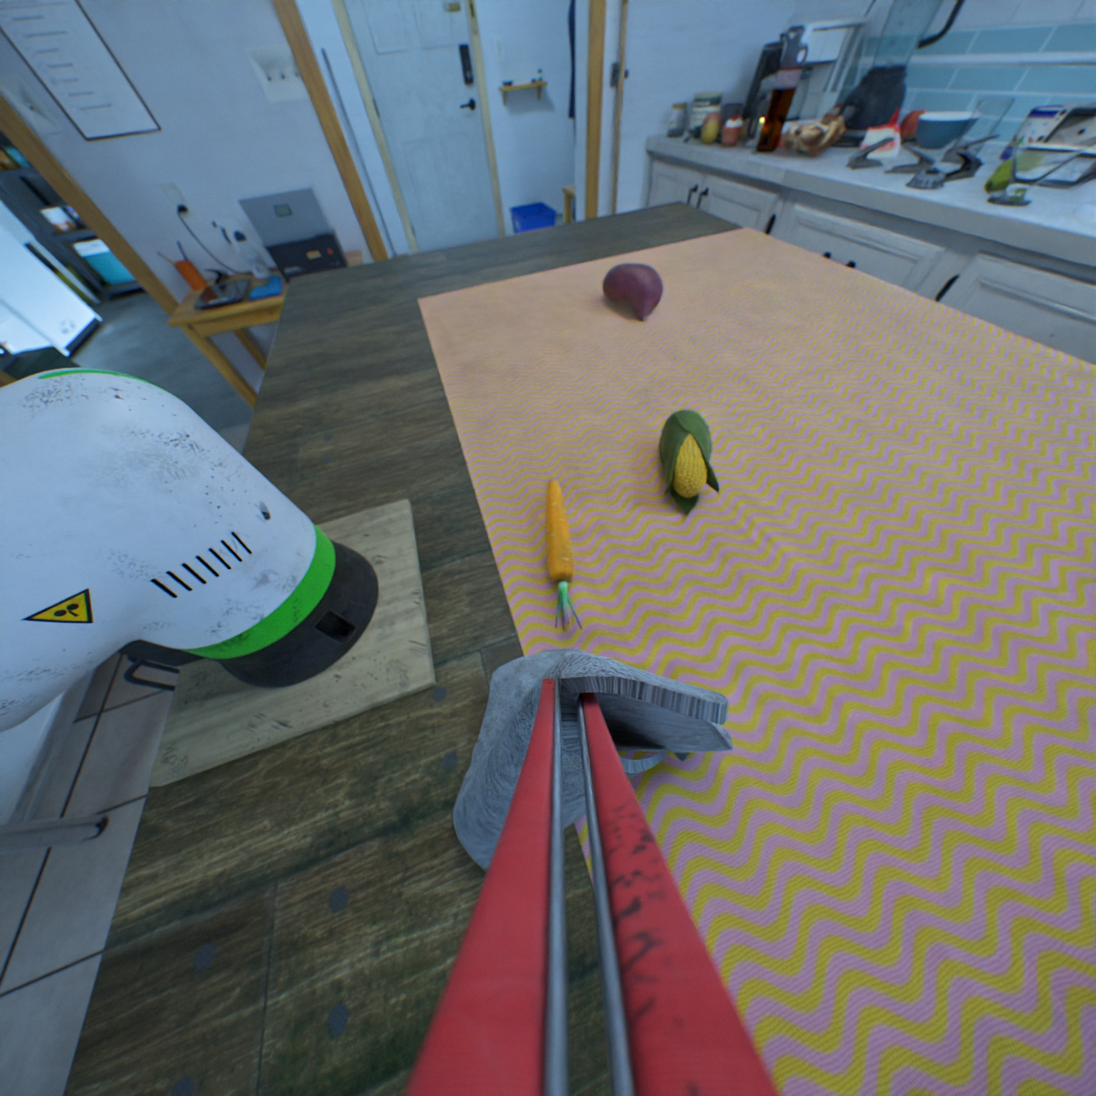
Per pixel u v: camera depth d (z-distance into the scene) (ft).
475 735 0.990
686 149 4.667
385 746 0.990
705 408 1.751
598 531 1.362
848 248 3.412
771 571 1.211
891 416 1.619
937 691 0.966
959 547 1.212
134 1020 0.730
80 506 0.547
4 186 9.950
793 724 0.946
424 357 2.265
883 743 0.907
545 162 10.691
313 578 0.957
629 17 4.331
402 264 3.336
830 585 1.166
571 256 3.133
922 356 1.872
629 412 1.776
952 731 0.912
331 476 1.665
